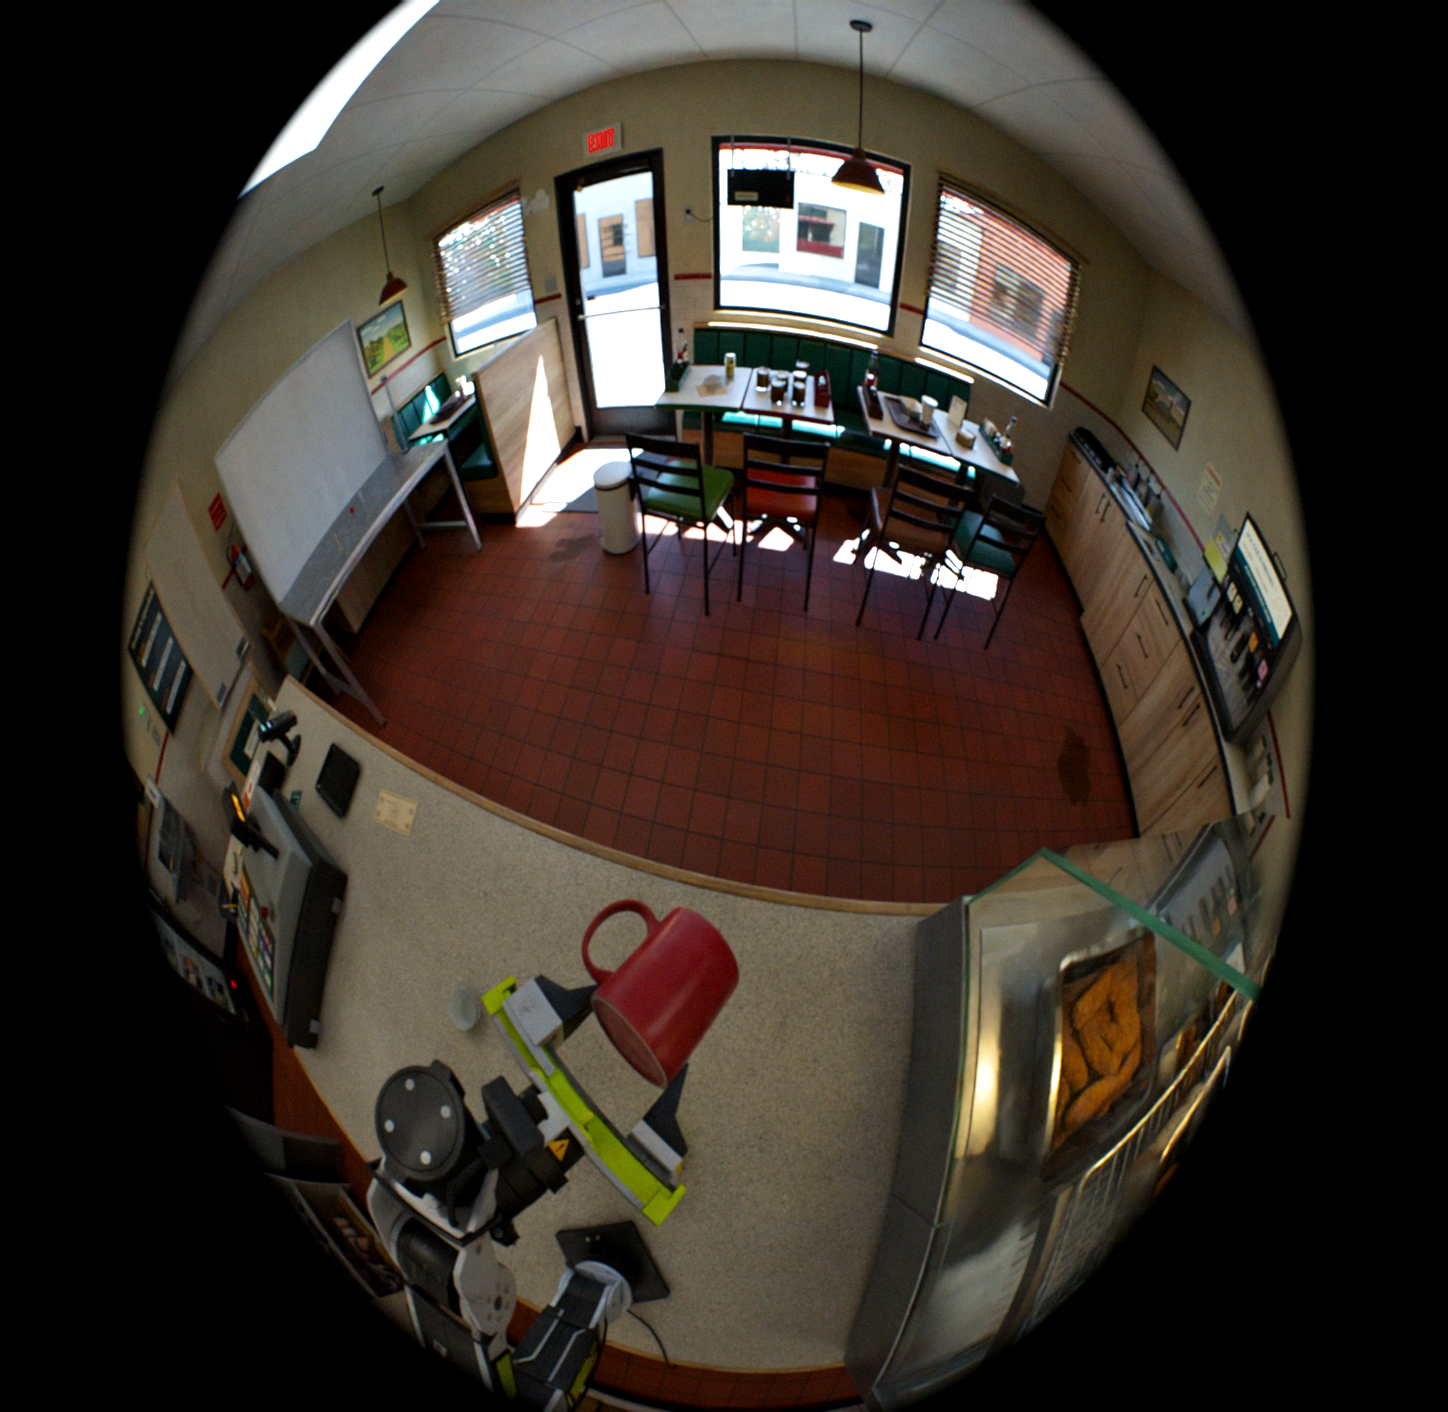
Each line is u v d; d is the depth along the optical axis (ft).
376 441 6.276
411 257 6.243
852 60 2.793
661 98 4.345
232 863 1.237
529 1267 0.661
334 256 3.362
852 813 5.123
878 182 3.586
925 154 4.117
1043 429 7.240
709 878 1.972
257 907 0.936
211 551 2.202
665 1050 0.671
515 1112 0.368
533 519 8.942
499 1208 0.286
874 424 6.015
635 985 0.749
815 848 4.899
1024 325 5.689
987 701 5.975
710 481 6.436
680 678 6.352
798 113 4.323
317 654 5.564
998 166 3.434
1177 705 3.147
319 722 2.393
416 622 7.259
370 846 1.886
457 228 6.255
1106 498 5.628
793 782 5.402
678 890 1.936
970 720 5.794
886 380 7.843
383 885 1.764
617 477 6.980
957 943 1.265
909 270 6.199
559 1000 0.750
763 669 6.422
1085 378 5.653
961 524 6.010
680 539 8.200
